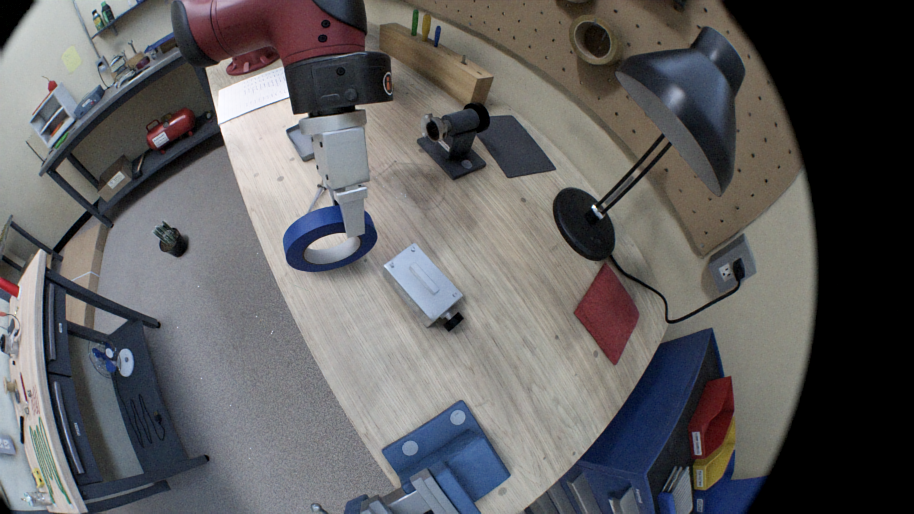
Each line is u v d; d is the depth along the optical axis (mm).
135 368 959
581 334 376
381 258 421
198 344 1219
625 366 350
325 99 208
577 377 350
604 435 363
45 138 633
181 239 1355
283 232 437
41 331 365
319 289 402
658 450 202
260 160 500
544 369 357
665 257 386
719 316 251
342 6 158
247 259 1400
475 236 438
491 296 401
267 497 948
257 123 549
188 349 1206
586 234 425
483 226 446
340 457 1051
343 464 1038
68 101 655
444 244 432
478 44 556
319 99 210
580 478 350
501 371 359
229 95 604
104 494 312
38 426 220
